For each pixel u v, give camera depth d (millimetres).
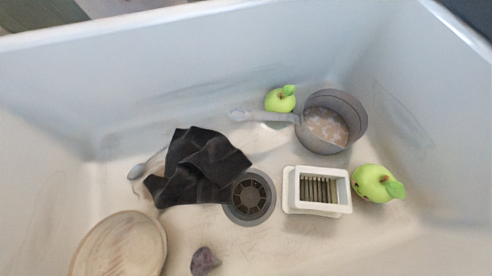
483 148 220
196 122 411
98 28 220
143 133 400
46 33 213
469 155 236
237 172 356
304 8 270
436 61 245
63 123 326
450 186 267
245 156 369
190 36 259
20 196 244
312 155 375
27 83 255
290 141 389
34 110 284
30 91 266
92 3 1118
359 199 337
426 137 283
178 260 299
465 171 244
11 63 226
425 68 260
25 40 210
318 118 407
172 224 322
